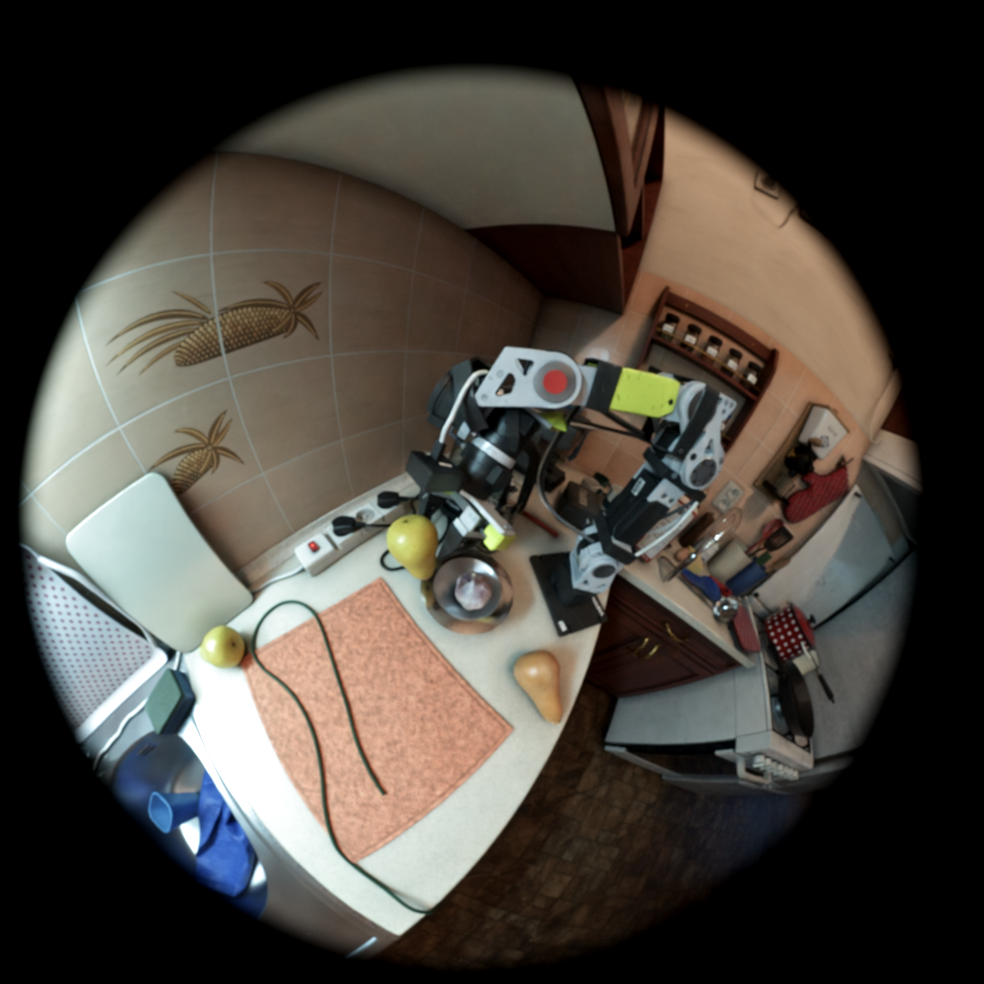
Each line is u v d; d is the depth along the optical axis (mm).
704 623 380
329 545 342
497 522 217
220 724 115
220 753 87
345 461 380
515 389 167
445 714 227
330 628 275
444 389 194
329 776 132
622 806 415
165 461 112
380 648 275
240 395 167
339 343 239
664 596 436
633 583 485
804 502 240
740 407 335
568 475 779
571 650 321
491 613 296
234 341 124
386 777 151
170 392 88
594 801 466
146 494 95
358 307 220
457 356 450
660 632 504
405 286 246
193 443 139
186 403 111
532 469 376
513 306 468
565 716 240
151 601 104
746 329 208
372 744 178
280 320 153
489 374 163
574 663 304
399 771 161
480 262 298
